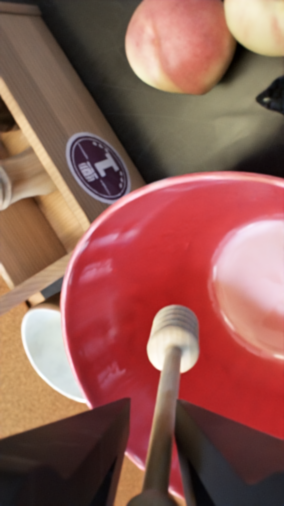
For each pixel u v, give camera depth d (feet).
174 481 1.067
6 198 1.179
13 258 1.360
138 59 0.910
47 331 1.594
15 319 3.367
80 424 0.245
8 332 3.264
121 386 1.149
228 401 1.236
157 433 0.334
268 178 0.596
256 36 0.766
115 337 1.146
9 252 1.358
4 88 1.012
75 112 1.176
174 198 0.886
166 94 1.144
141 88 1.176
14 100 1.014
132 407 1.149
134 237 1.001
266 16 0.724
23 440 0.204
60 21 1.223
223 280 1.269
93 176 1.119
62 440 0.211
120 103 1.232
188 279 1.264
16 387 3.096
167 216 0.997
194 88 0.914
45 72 1.148
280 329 1.229
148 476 0.285
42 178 1.289
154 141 1.224
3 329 3.243
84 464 0.186
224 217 1.124
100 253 0.949
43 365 1.549
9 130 1.356
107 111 1.268
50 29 1.253
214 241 1.203
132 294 1.153
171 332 0.497
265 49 0.794
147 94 1.174
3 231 1.372
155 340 0.502
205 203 1.006
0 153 1.490
